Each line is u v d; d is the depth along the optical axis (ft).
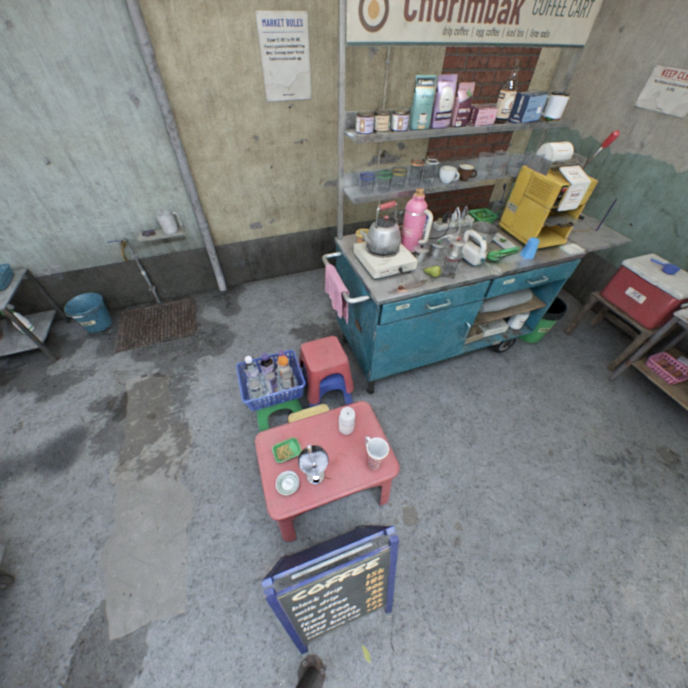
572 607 4.416
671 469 5.792
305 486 4.247
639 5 6.259
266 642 4.148
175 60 5.684
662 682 3.870
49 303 7.955
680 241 6.664
